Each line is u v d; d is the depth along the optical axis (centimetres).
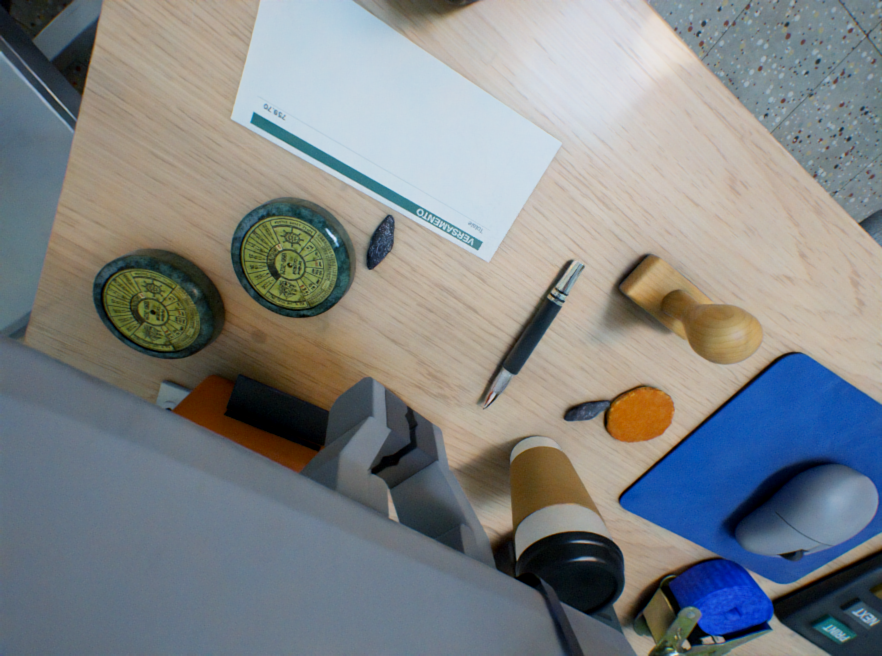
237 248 22.0
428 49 19.3
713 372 28.0
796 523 29.9
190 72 19.8
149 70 19.7
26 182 39.8
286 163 21.7
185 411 23.5
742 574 35.8
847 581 36.9
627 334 26.6
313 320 26.0
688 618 35.9
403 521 10.4
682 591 36.9
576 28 19.0
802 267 24.5
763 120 86.3
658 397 28.2
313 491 5.2
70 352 27.1
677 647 36.6
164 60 19.6
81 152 21.4
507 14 18.7
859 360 27.5
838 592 37.1
